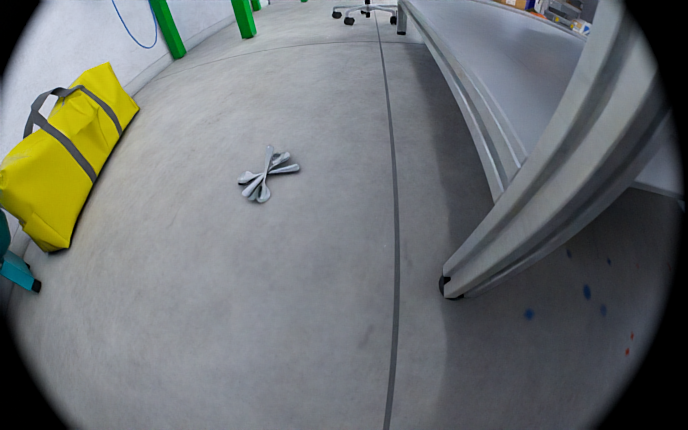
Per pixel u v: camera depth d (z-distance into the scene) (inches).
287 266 13.54
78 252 15.26
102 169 23.63
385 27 42.82
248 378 9.64
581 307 8.63
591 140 2.49
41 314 10.28
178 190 18.47
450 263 10.51
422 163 17.32
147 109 32.52
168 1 42.23
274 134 21.30
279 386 9.38
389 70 27.71
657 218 9.23
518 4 48.37
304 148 19.59
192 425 7.55
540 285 10.43
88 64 26.32
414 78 25.97
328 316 11.58
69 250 15.50
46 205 12.69
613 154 2.03
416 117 20.91
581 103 2.61
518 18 21.86
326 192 16.55
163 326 11.34
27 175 10.07
